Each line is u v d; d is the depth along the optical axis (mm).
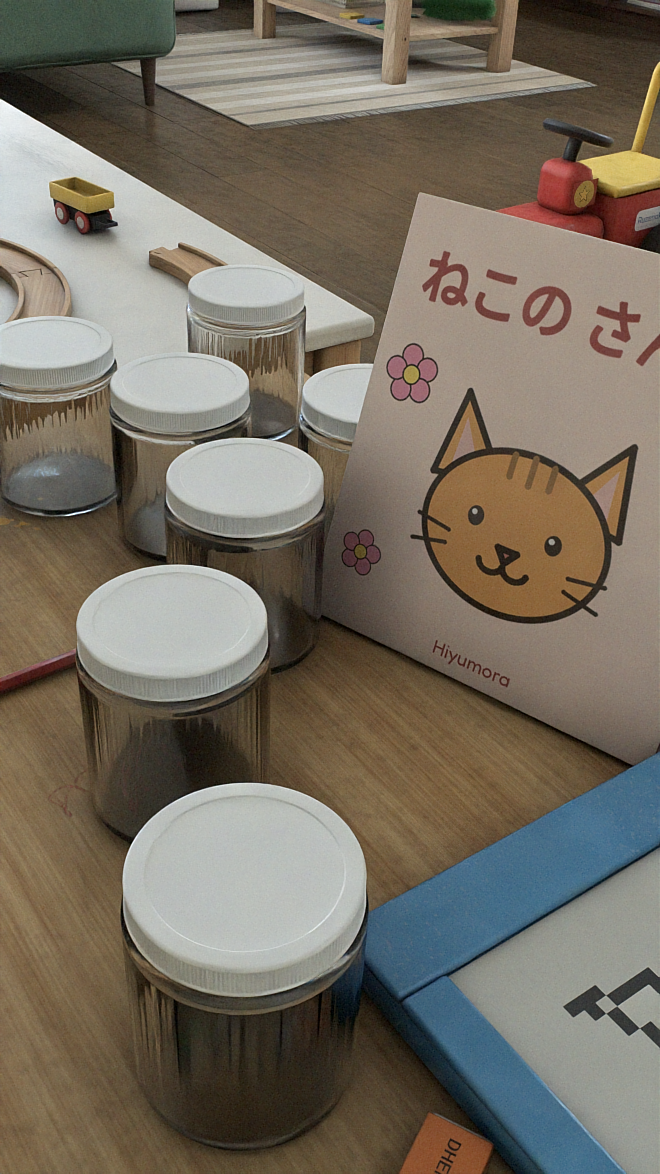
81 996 415
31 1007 411
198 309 710
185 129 3264
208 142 3165
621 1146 360
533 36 4596
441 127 3395
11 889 453
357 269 2425
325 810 366
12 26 3084
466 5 3876
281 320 707
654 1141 362
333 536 589
